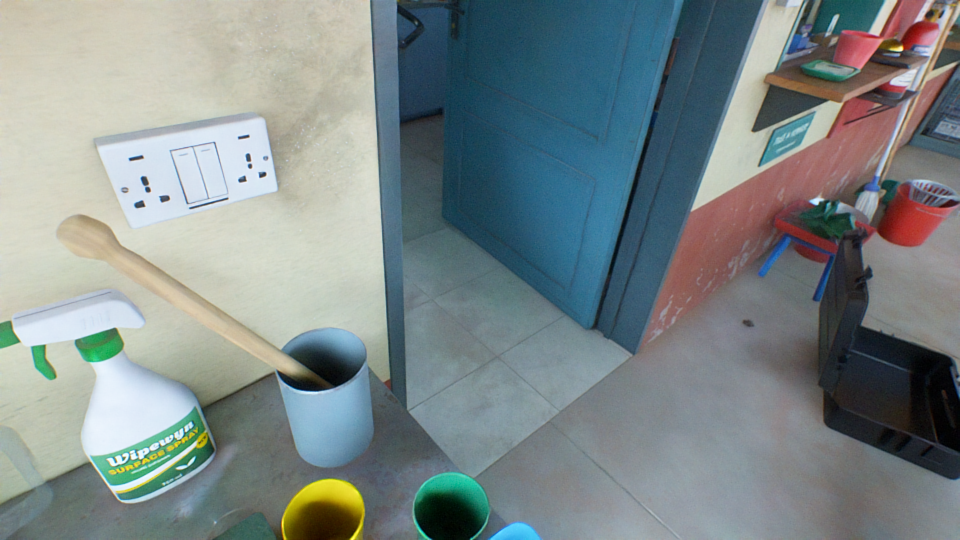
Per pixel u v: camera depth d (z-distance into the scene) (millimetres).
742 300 2226
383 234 737
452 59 2090
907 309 2267
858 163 3120
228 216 566
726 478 1505
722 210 1756
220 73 488
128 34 427
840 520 1426
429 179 2935
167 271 550
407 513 575
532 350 1878
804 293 2305
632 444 1577
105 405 483
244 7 474
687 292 1972
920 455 1567
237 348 665
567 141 1733
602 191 1682
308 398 532
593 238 1786
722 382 1819
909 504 1485
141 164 455
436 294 2098
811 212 2229
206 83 484
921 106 3665
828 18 1917
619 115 1528
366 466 618
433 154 3222
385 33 579
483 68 1954
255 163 526
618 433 1607
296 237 641
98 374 473
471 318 1995
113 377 477
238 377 690
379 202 704
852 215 2192
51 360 516
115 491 539
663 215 1581
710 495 1456
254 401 682
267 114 539
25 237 450
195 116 492
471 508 535
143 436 515
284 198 602
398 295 823
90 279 502
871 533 1403
